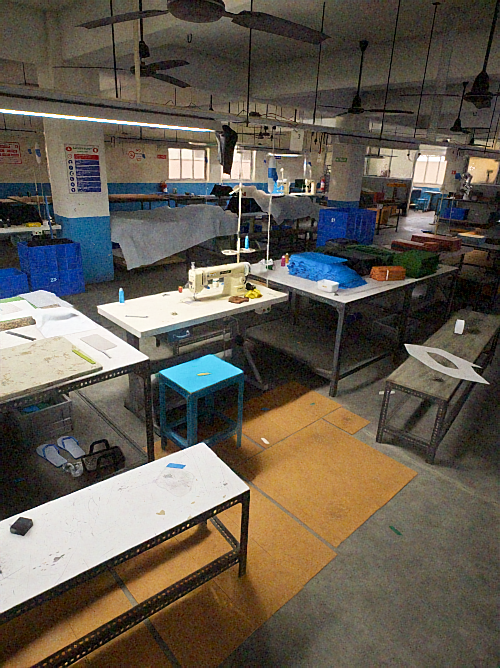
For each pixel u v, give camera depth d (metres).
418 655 1.581
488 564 1.959
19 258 5.179
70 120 5.086
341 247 4.254
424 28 4.639
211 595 1.758
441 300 5.648
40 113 1.949
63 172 5.212
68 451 2.554
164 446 2.597
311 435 2.817
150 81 5.827
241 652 1.564
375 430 2.908
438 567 1.933
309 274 3.552
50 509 1.548
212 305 2.832
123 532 1.468
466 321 3.669
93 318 4.635
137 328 2.402
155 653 1.545
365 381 3.559
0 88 1.809
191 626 1.639
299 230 8.092
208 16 1.546
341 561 1.940
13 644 1.552
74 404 3.046
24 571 1.317
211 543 1.995
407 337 4.228
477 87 3.256
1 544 1.403
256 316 4.917
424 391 2.504
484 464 2.623
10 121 9.757
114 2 3.866
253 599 1.750
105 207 5.681
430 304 5.516
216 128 2.551
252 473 2.452
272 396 3.260
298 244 9.294
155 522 1.514
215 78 6.422
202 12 1.513
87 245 5.668
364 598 1.779
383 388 3.461
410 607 1.751
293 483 2.390
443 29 4.643
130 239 5.720
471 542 2.070
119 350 2.124
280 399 3.224
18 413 2.528
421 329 4.756
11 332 2.266
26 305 2.548
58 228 5.556
